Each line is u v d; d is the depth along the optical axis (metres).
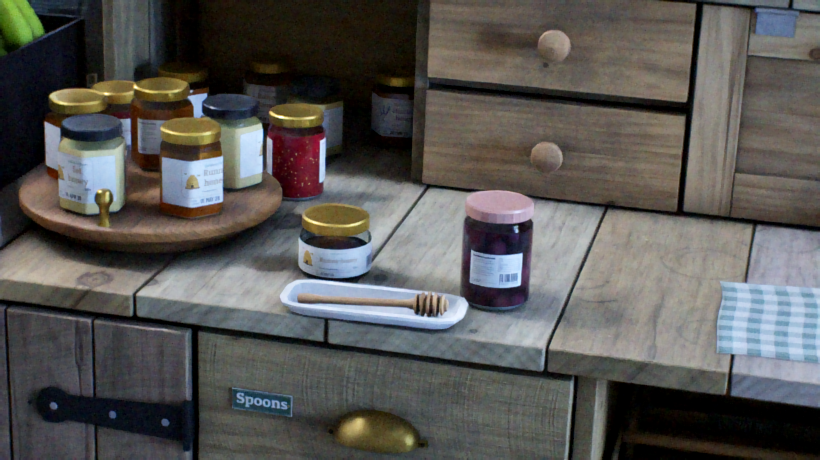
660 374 1.667
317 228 1.803
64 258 1.863
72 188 1.859
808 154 2.019
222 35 2.486
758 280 1.881
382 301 1.737
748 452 1.876
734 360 1.678
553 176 2.095
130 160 2.060
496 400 1.721
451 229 1.999
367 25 2.429
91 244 1.888
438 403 1.738
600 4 2.013
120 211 1.886
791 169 2.030
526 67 2.059
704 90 2.016
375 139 2.308
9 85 2.059
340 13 2.432
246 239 1.941
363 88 2.461
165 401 1.801
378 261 1.891
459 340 1.704
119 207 1.877
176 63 2.287
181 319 1.773
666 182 2.063
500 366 1.706
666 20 2.000
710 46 1.998
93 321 1.797
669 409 2.071
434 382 1.731
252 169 1.970
